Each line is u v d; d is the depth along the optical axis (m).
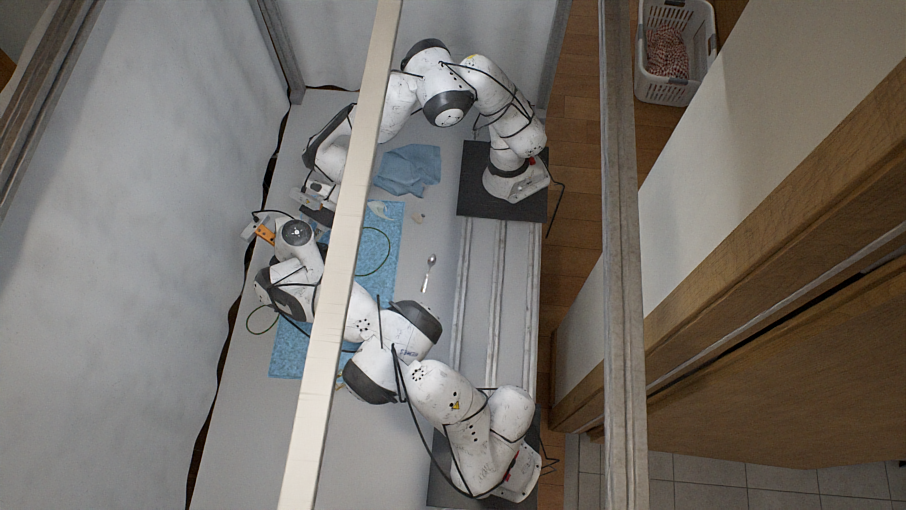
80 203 1.033
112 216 1.140
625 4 0.914
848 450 1.771
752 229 0.764
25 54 0.869
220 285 1.643
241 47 1.660
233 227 1.707
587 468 2.314
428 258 1.820
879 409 1.254
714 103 0.968
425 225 1.873
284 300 1.216
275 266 1.345
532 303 1.738
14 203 0.867
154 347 1.320
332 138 1.465
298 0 1.747
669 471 2.312
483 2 1.695
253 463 1.571
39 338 0.950
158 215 1.280
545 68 1.840
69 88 0.973
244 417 1.620
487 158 1.938
